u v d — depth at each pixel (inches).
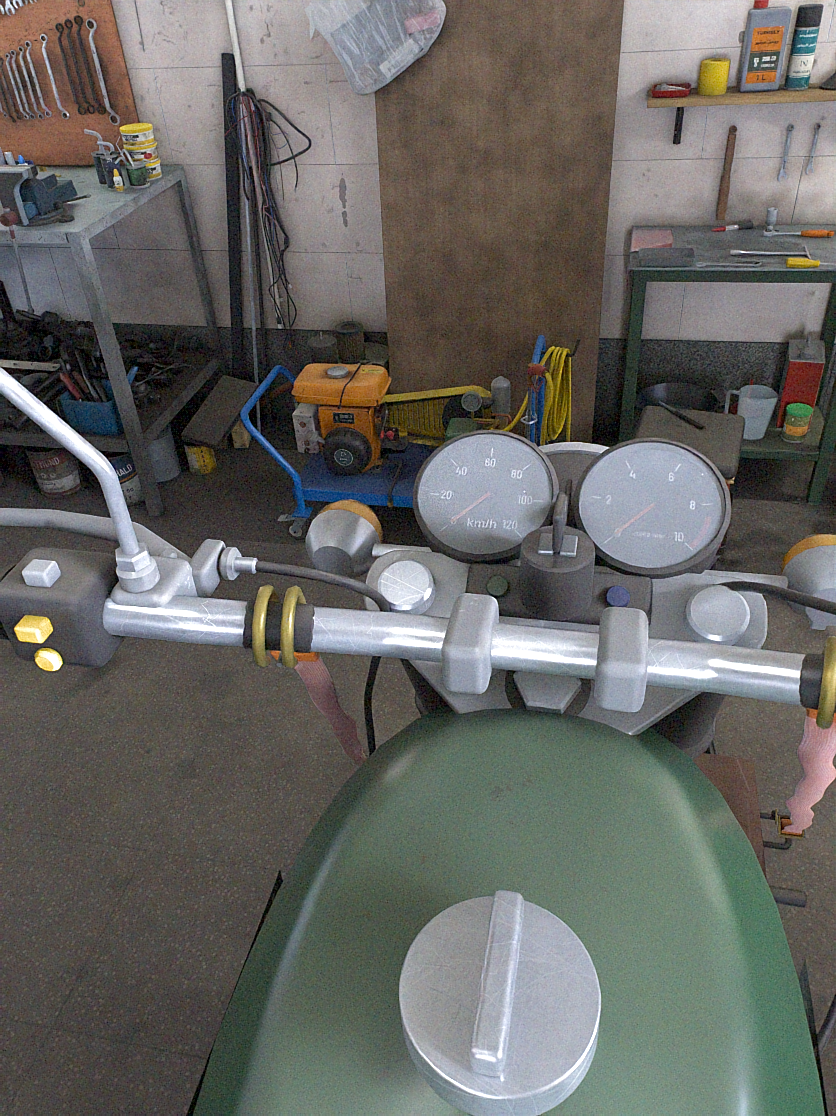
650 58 107.05
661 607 18.78
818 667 14.69
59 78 122.21
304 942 14.05
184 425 148.57
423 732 17.83
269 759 89.85
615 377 130.98
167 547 18.13
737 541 113.98
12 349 137.67
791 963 15.20
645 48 106.57
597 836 15.01
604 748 16.74
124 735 93.72
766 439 118.33
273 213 126.37
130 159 117.38
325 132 119.84
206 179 127.09
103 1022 70.00
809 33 99.17
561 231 115.86
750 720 90.18
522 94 109.19
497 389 109.74
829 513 117.61
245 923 75.76
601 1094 11.90
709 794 17.31
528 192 114.43
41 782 89.41
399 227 120.10
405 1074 12.25
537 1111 11.34
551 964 12.28
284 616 16.15
